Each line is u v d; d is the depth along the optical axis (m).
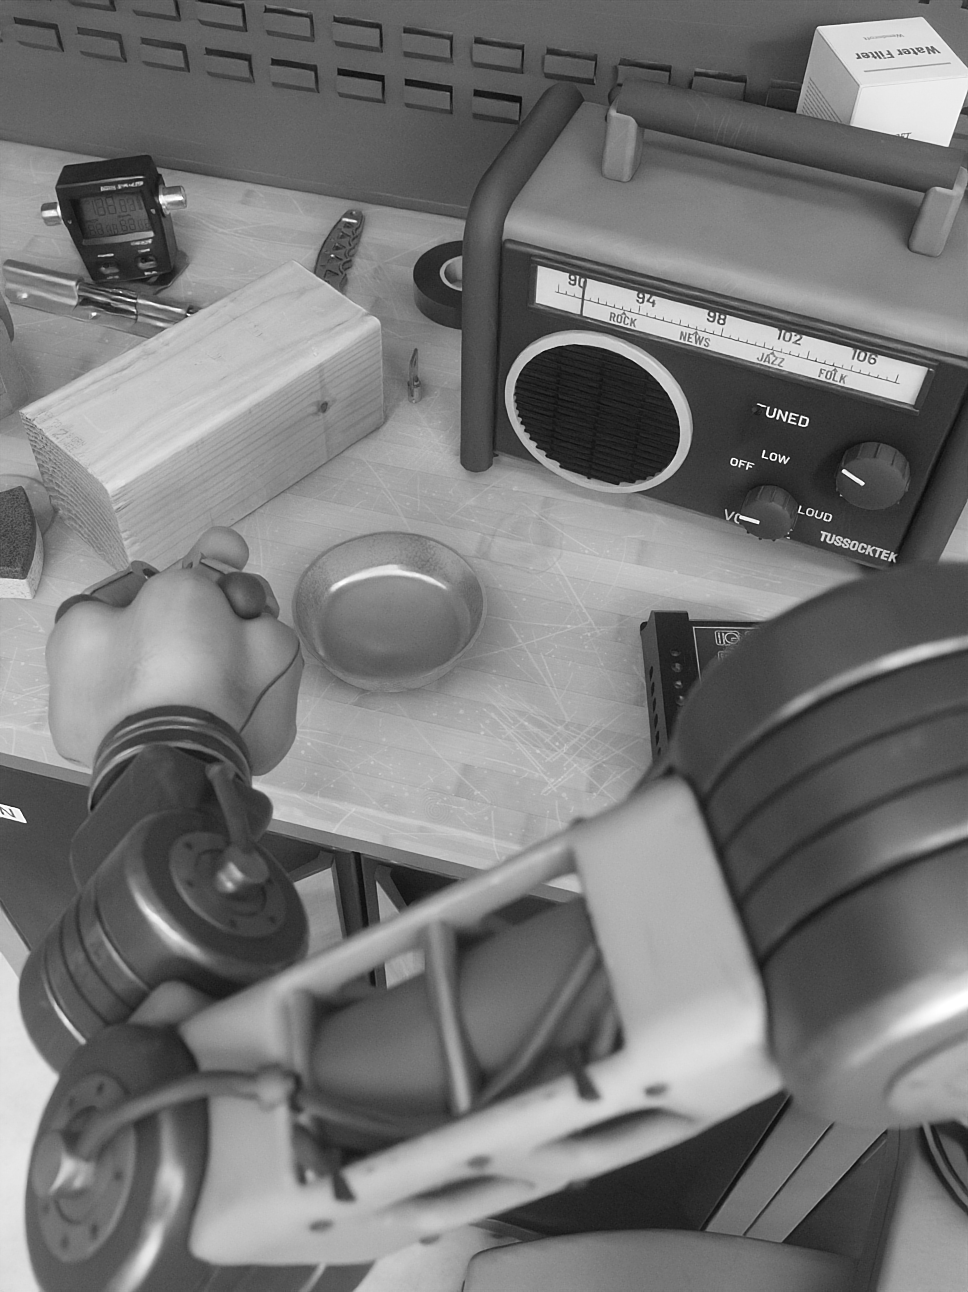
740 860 0.252
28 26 0.942
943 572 0.252
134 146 1.006
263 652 0.501
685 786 0.272
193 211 0.982
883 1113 0.256
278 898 0.394
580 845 0.280
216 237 0.961
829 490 0.702
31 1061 1.514
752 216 0.662
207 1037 0.317
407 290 0.925
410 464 0.812
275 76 0.921
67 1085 0.336
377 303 0.915
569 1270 0.563
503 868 0.291
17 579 0.721
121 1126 0.305
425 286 0.898
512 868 0.289
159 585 0.488
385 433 0.830
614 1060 0.255
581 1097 0.255
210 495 0.739
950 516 0.674
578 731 0.686
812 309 0.627
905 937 0.216
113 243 0.895
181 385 0.721
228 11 0.891
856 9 0.790
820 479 0.699
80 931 0.371
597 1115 0.262
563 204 0.666
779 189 0.678
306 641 0.675
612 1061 0.255
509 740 0.681
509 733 0.684
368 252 0.953
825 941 0.228
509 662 0.714
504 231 0.665
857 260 0.640
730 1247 0.570
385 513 0.785
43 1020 0.372
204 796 0.419
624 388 0.703
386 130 0.938
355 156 0.962
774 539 0.724
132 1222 0.296
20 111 1.009
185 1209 0.296
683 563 0.764
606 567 0.761
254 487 0.766
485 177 0.662
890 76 0.714
